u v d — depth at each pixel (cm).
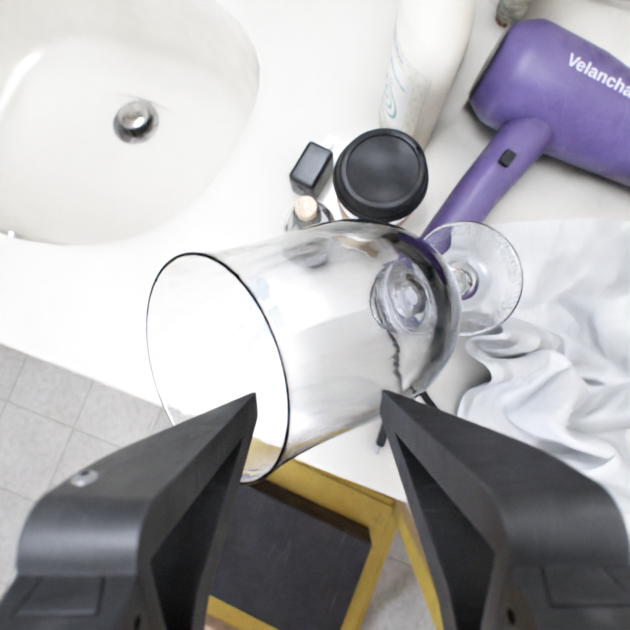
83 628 5.7
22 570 6.4
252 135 39.8
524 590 6.1
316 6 41.5
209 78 55.0
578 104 30.8
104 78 57.6
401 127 34.1
